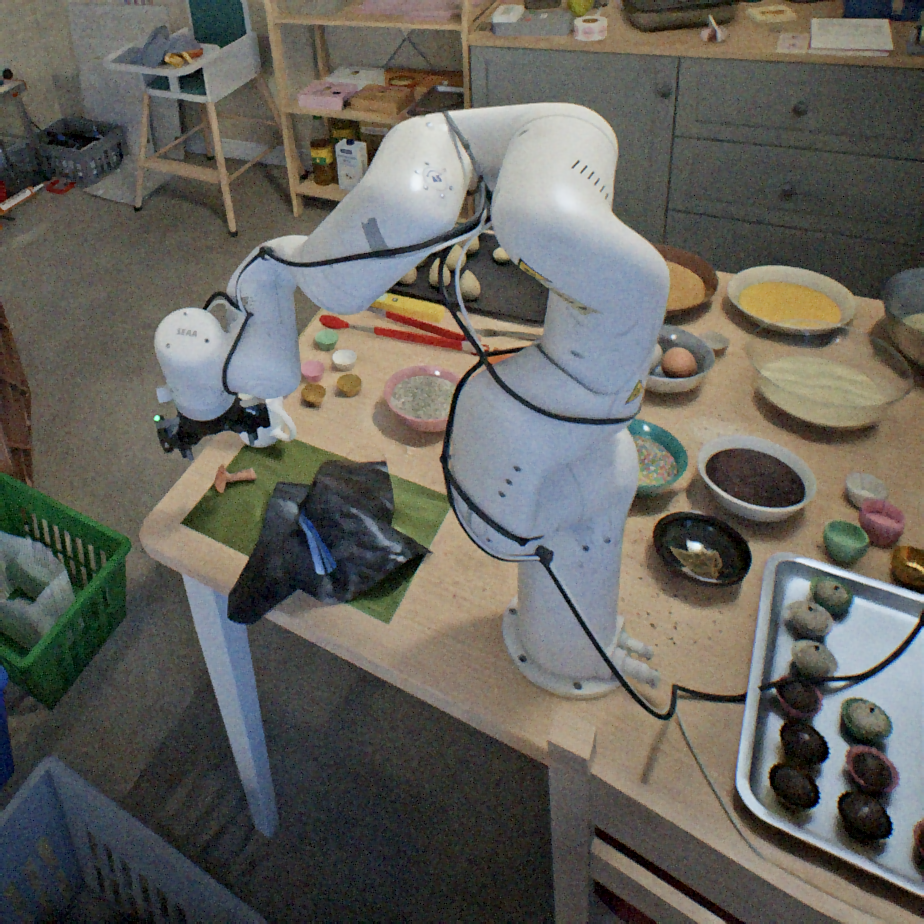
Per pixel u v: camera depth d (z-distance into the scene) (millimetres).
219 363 876
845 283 2181
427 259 1611
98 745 1657
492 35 2460
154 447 2343
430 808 1466
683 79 2187
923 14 1961
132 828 1274
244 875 1426
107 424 2457
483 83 2513
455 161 735
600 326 663
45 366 2749
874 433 1100
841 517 1004
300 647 1763
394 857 1413
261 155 3382
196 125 3921
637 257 611
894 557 919
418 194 694
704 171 2262
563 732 732
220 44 3424
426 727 1583
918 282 1226
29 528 2028
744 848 674
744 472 1035
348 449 1229
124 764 1617
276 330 885
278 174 3659
